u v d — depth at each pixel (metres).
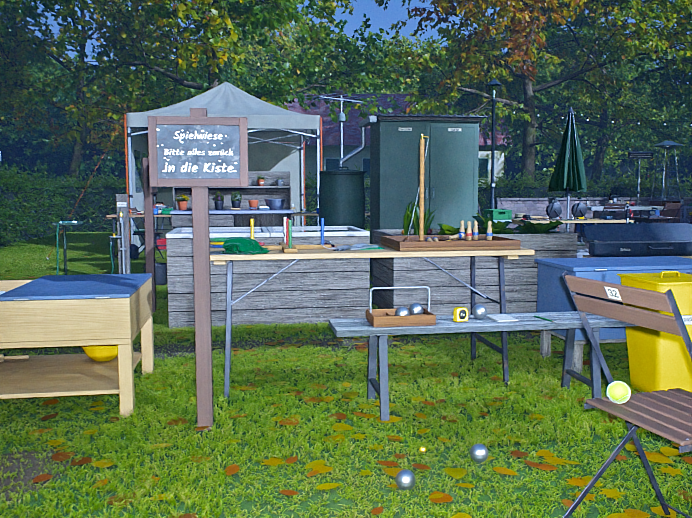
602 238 6.398
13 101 30.718
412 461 2.716
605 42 26.370
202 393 3.050
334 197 7.916
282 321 5.436
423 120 7.923
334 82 23.246
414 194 7.986
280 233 5.369
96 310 3.173
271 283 5.394
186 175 2.936
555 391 3.582
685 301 3.372
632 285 3.563
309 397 3.486
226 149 2.952
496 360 4.210
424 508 2.314
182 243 5.259
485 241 3.688
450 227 5.739
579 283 1.949
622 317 1.846
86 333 3.176
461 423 3.108
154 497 2.366
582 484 2.461
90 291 3.270
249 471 2.599
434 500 2.339
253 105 11.674
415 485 2.482
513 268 5.701
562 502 2.320
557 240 5.735
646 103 41.522
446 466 2.665
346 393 3.550
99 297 3.160
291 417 3.173
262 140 13.939
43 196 15.315
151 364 3.965
